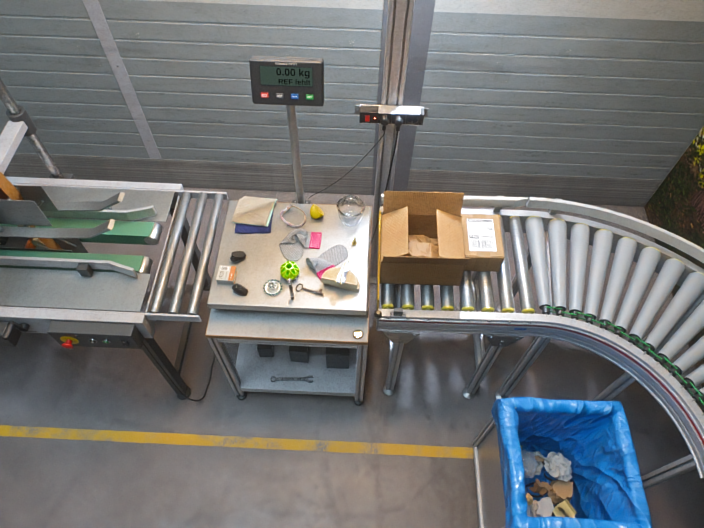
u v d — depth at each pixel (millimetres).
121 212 2161
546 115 2801
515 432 1979
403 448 2549
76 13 2428
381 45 2494
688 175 2926
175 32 2487
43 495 2416
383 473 2487
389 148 2208
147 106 2869
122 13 2418
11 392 2671
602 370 2777
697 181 2845
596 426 2099
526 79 2620
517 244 2156
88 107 2891
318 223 2218
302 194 2268
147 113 2908
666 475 1991
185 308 2940
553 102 2729
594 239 2208
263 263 2108
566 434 2207
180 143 3088
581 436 2172
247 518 2376
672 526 2382
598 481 2099
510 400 2040
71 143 3128
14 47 2594
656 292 2044
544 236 2196
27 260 2038
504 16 2351
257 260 2115
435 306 2967
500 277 2079
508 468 1940
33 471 2471
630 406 2675
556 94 2687
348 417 2626
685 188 2948
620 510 1928
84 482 2448
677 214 3012
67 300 2013
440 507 2411
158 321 2895
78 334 1958
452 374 2754
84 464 2491
